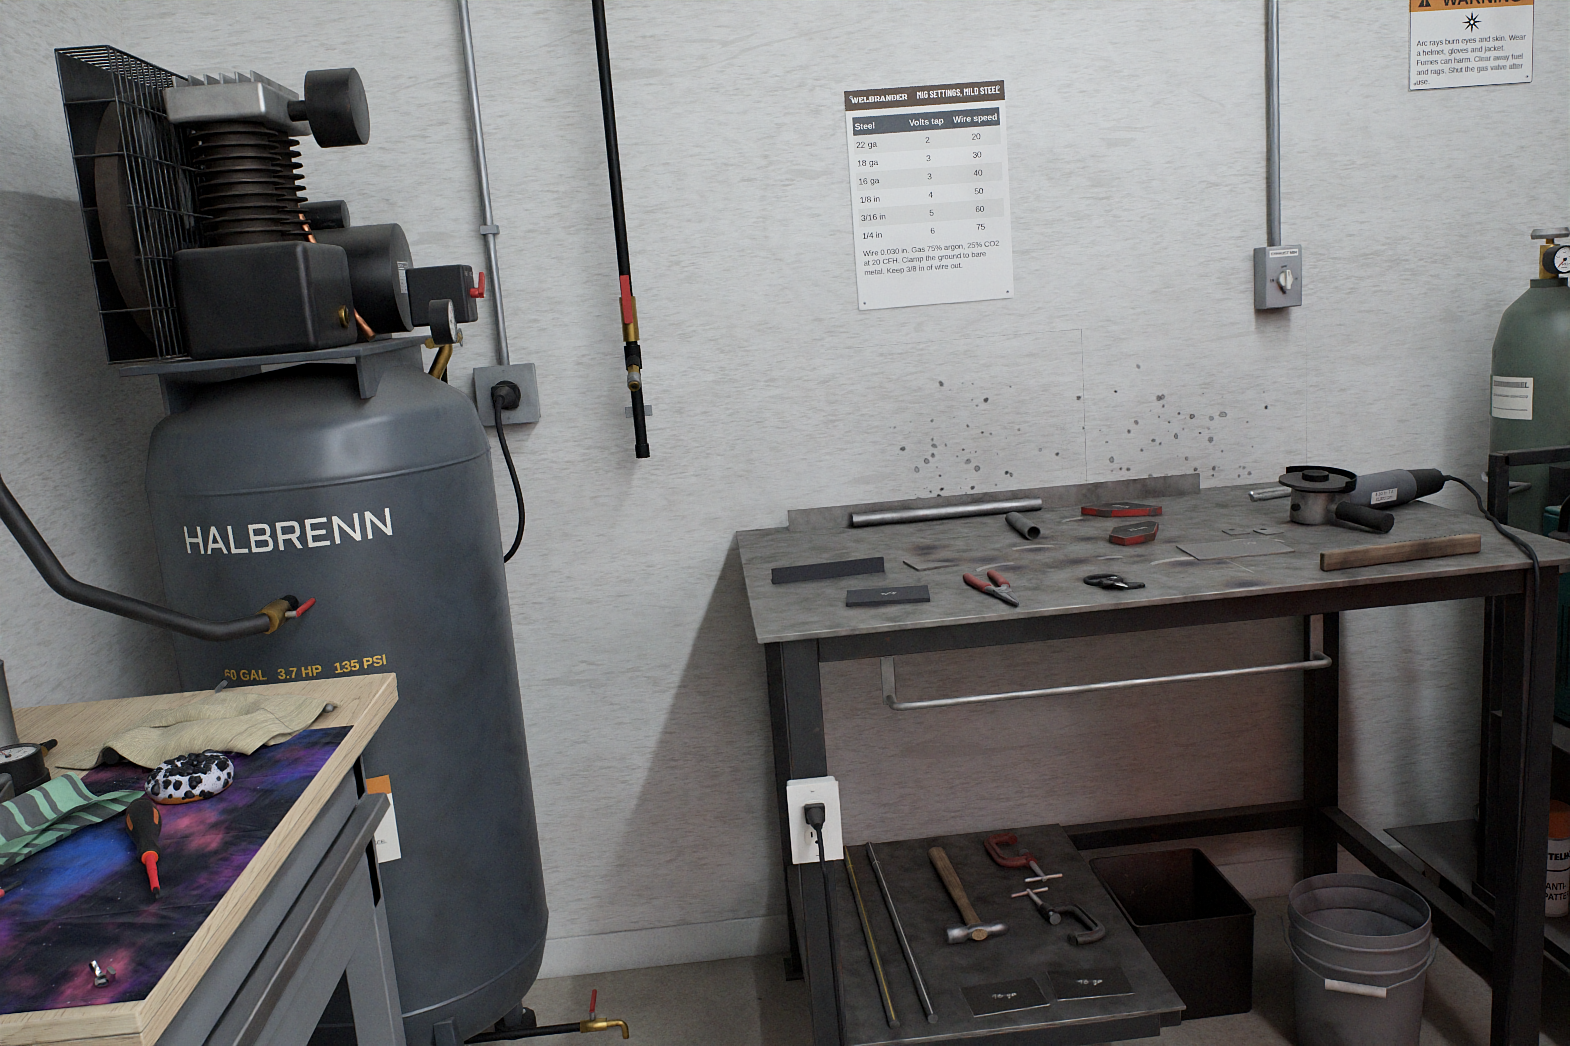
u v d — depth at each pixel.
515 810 2.010
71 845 1.168
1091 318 2.431
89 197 1.613
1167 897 2.506
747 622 2.489
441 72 2.263
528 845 2.055
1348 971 2.024
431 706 1.850
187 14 2.213
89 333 1.988
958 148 2.352
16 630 1.703
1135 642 2.558
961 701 1.726
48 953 0.964
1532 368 2.230
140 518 2.110
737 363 2.396
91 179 1.622
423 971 1.886
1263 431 2.497
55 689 1.790
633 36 2.276
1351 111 2.396
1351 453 2.519
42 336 1.842
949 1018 1.914
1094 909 2.200
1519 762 1.861
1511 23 2.386
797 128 2.326
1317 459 2.516
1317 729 2.508
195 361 1.680
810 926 1.820
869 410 2.431
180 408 1.780
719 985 2.509
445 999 1.910
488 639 1.943
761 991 2.476
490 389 2.319
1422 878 2.223
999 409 2.449
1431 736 2.645
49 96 1.925
